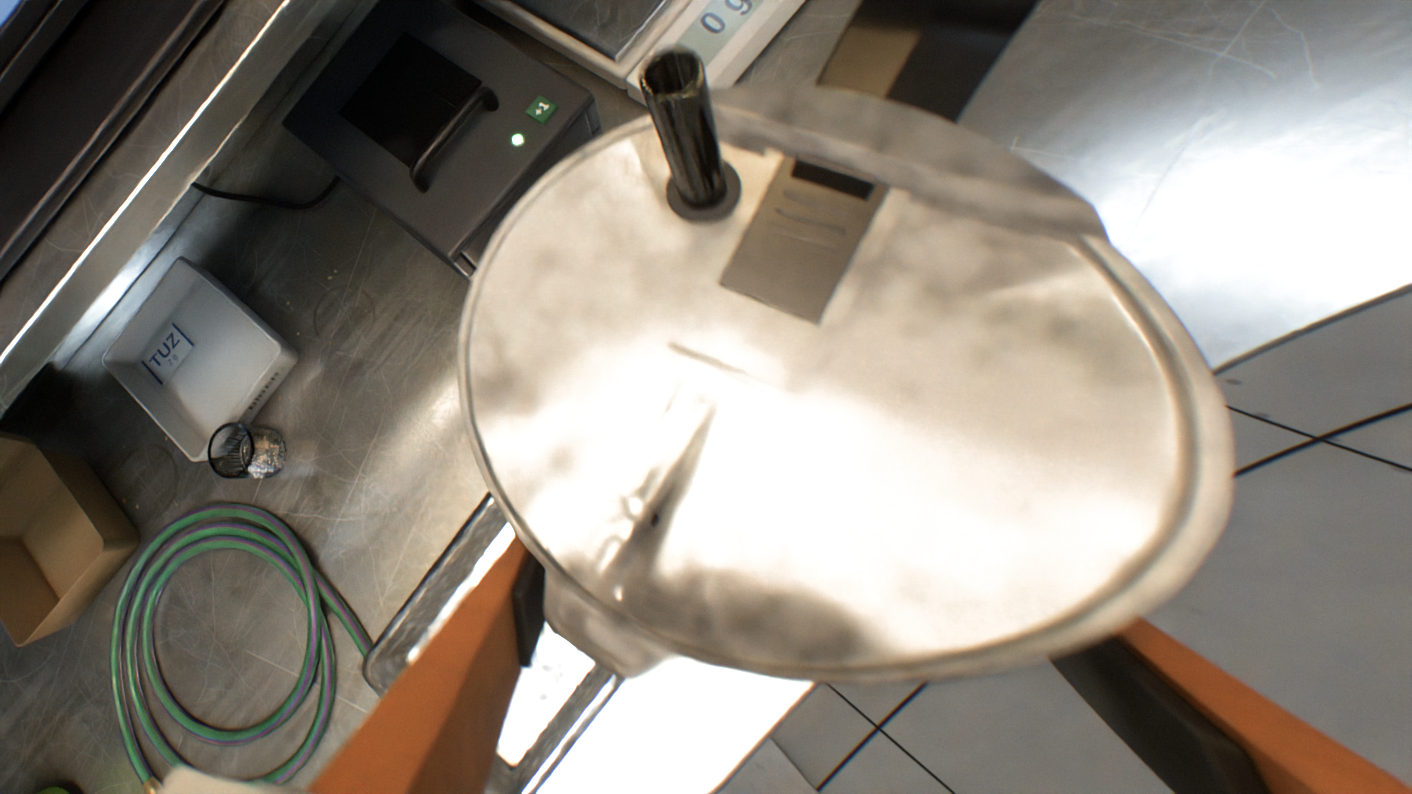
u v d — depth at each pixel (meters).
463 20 0.603
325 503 0.700
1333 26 0.541
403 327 0.710
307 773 0.652
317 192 0.780
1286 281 0.515
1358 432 1.164
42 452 0.751
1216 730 0.114
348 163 0.613
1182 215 0.532
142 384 0.782
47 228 0.411
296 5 0.388
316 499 0.704
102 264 0.408
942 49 0.156
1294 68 0.539
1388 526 1.146
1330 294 0.511
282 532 0.694
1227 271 0.521
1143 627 0.128
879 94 0.158
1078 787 1.158
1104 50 0.564
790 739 1.250
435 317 0.700
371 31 0.634
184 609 0.730
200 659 0.712
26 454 0.759
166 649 0.728
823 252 0.137
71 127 0.396
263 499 0.725
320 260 0.761
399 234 0.734
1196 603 1.160
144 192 0.396
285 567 0.690
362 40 0.635
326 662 0.656
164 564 0.744
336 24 0.810
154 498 0.771
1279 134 0.532
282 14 0.385
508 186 0.557
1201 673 0.121
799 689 0.538
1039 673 1.180
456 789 0.114
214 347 0.780
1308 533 1.154
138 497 0.778
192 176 0.412
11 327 0.404
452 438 0.669
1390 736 1.122
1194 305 0.520
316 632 0.656
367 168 0.605
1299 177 0.525
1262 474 1.170
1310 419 1.173
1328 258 0.515
